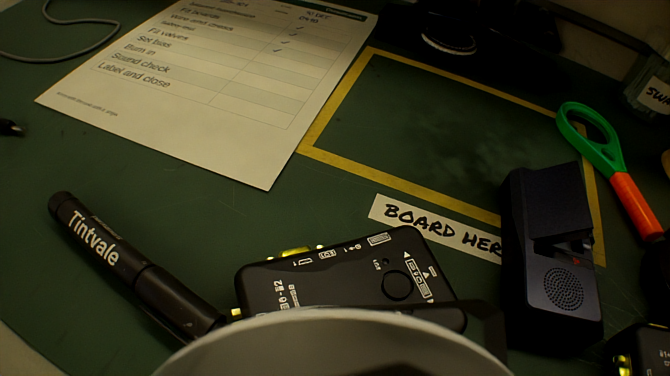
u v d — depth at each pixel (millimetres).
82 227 173
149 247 190
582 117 322
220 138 248
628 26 526
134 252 170
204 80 290
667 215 254
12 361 139
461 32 352
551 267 180
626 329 165
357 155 254
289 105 279
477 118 300
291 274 163
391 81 319
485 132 289
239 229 205
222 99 276
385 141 267
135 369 148
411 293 165
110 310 164
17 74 276
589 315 163
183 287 163
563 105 312
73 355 146
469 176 254
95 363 146
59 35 324
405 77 326
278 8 391
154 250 189
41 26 334
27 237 181
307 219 215
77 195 204
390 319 51
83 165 220
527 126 303
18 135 230
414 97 307
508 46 342
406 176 246
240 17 368
